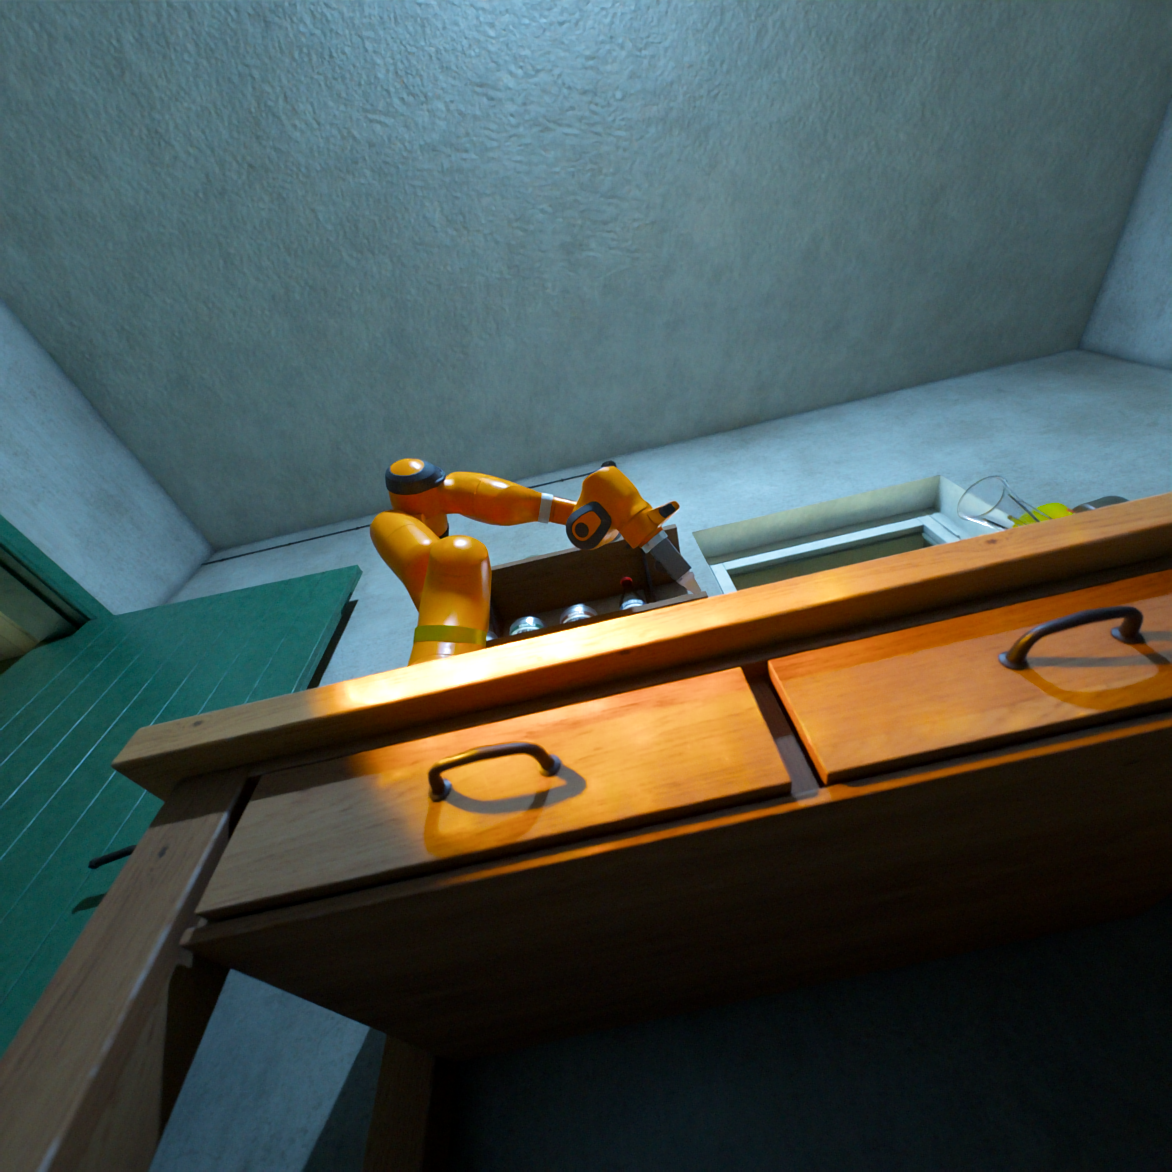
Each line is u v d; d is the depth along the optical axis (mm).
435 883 366
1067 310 2210
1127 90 1763
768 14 1538
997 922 606
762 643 470
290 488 2256
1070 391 1999
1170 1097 589
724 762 385
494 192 1714
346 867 377
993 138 1799
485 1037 631
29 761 1234
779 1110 640
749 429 2306
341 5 1420
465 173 1675
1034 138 1814
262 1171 687
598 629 478
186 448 2095
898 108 1714
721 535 1752
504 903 392
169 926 371
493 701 472
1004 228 1980
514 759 424
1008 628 432
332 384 2017
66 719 1339
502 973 492
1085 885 559
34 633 1744
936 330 2190
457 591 784
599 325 2009
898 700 398
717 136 1699
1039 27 1634
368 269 1801
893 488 1722
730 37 1558
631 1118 659
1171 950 686
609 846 363
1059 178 1900
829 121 1712
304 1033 802
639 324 2025
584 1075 700
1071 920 645
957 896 525
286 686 1296
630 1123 656
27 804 1124
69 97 1461
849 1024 690
